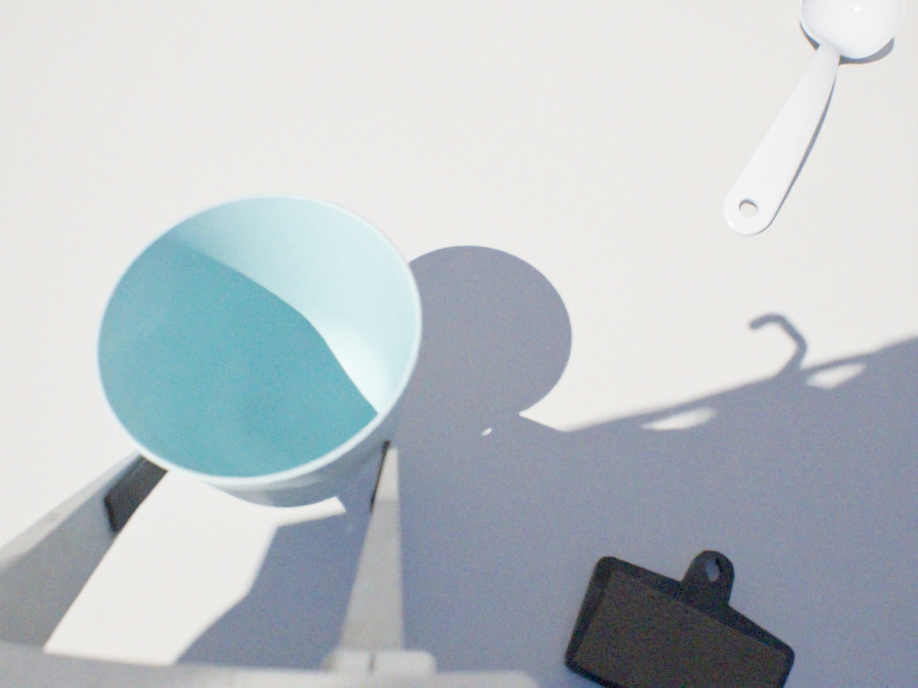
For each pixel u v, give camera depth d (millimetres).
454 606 196
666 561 209
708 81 333
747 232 279
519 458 222
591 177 288
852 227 292
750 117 322
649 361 245
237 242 172
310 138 285
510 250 264
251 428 202
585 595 200
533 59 326
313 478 141
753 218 279
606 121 308
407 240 262
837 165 313
